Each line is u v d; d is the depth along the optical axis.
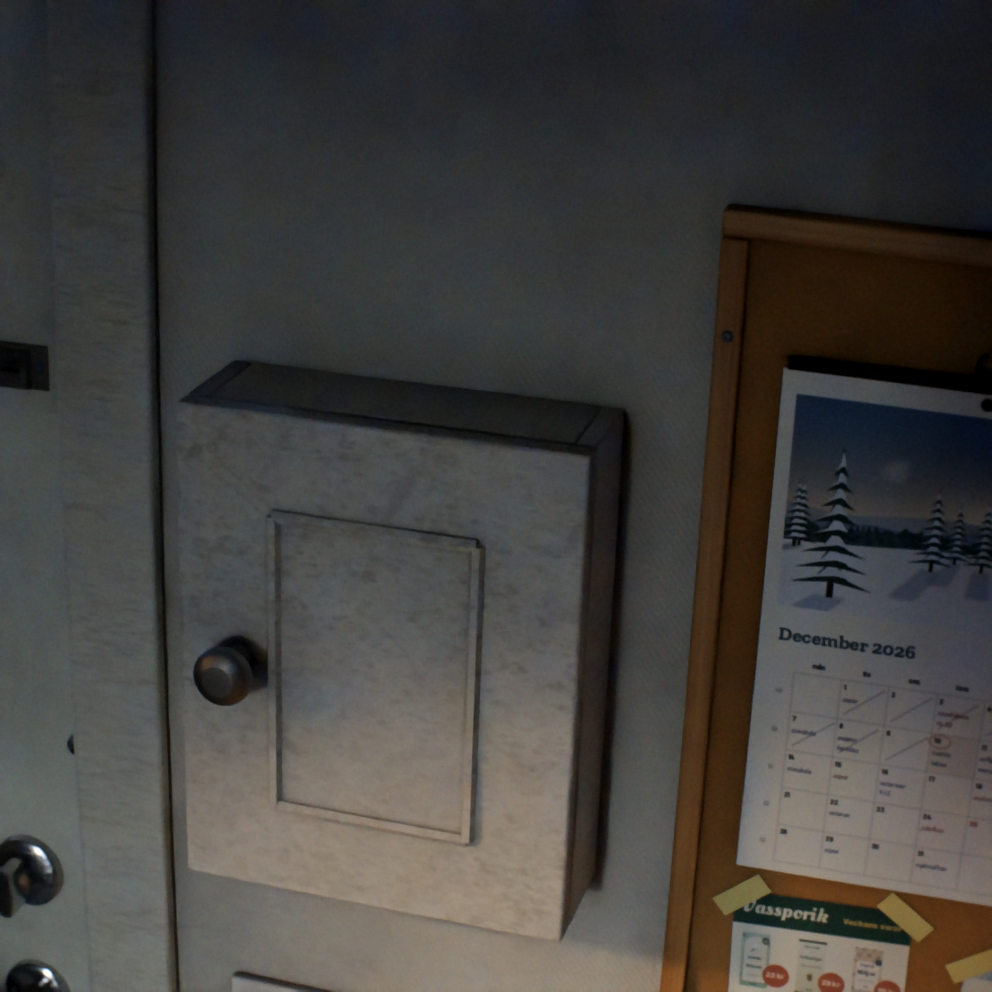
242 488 1.054
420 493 1.025
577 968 1.192
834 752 1.073
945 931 1.101
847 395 1.004
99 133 1.079
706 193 1.010
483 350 1.073
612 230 1.031
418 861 1.103
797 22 0.967
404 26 1.024
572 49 1.004
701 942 1.147
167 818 1.231
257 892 1.239
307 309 1.094
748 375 1.024
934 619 1.031
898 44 0.957
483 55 1.018
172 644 1.194
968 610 1.024
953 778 1.059
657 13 0.985
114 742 1.215
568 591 1.021
